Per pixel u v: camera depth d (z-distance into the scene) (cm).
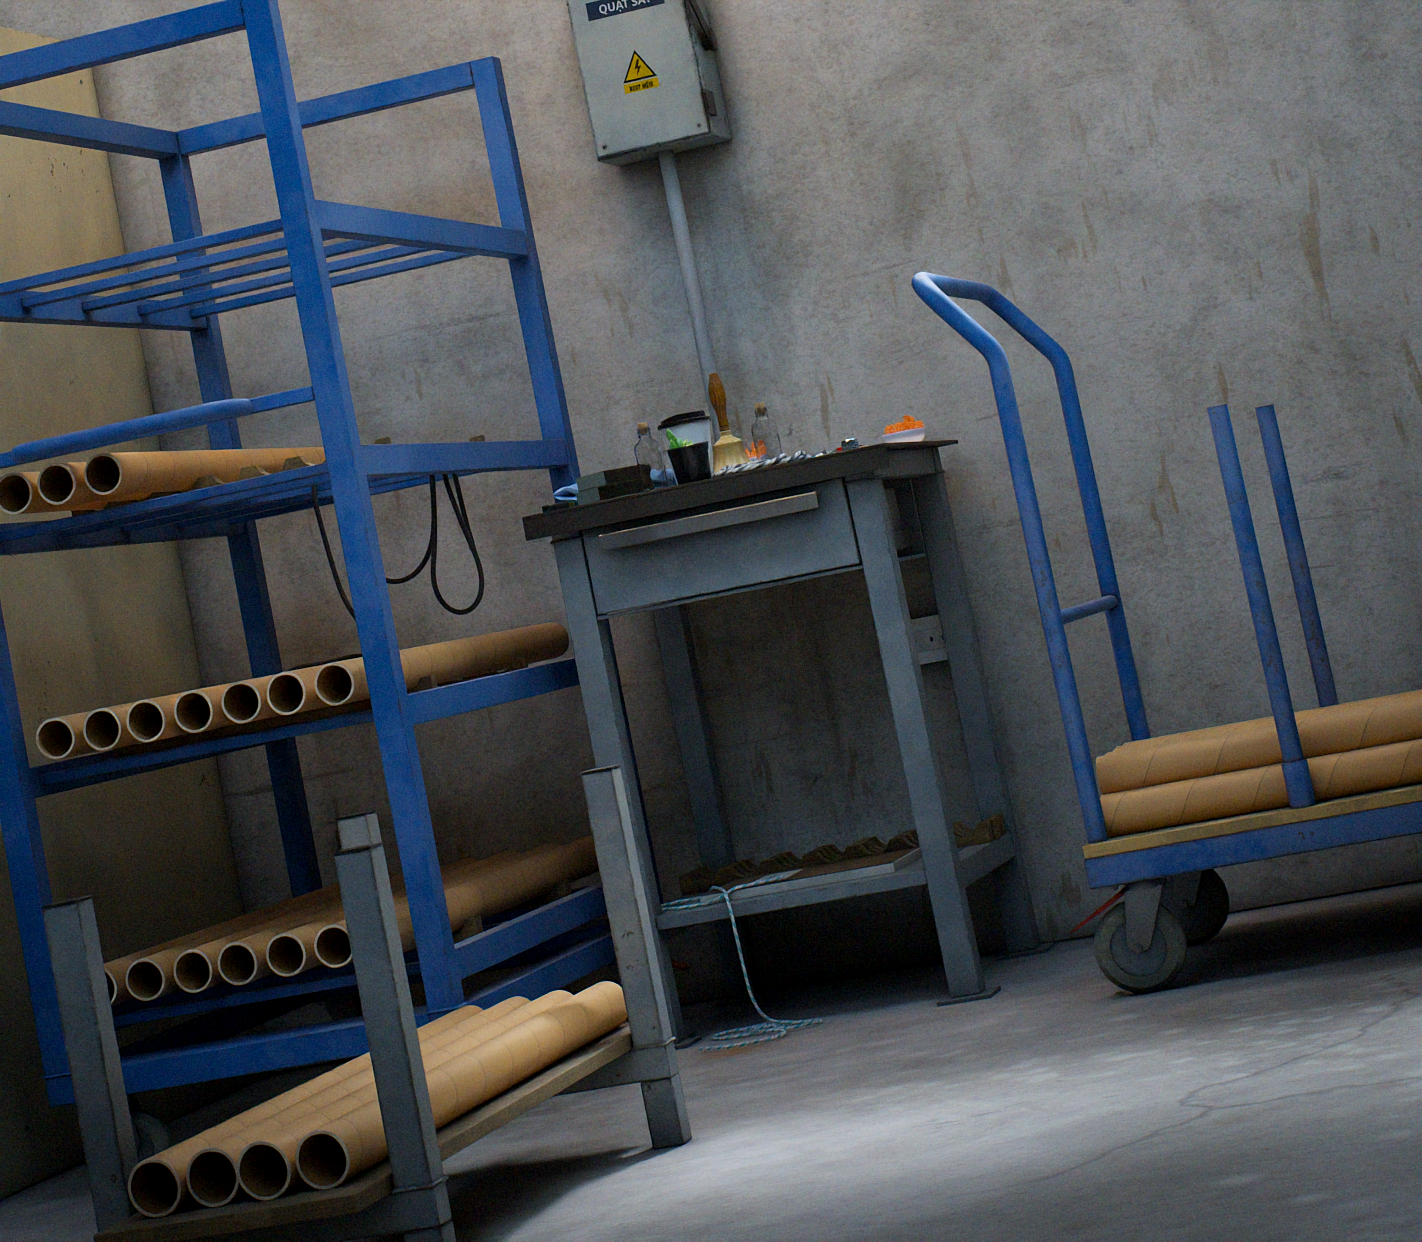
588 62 609.7
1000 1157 394.7
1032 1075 450.6
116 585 609.9
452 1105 397.1
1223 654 587.7
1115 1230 341.3
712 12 617.9
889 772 601.2
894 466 563.6
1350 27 588.7
